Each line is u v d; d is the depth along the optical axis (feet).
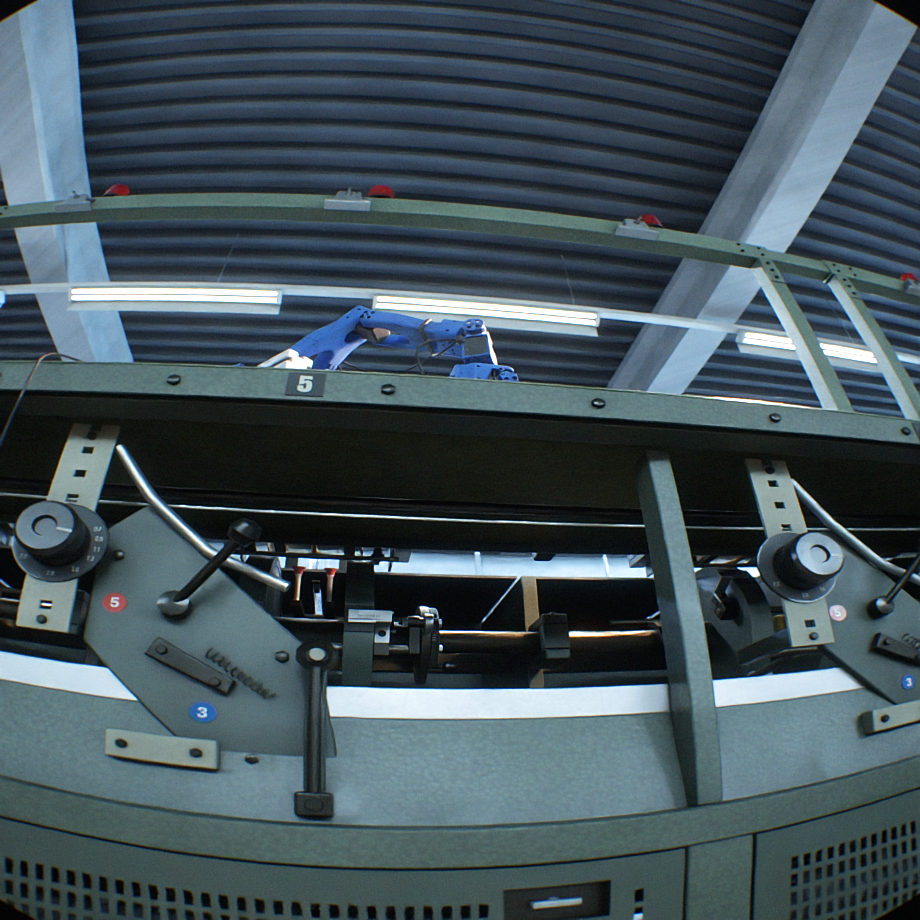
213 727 1.655
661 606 2.057
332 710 1.772
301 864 1.285
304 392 2.028
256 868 1.266
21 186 11.653
